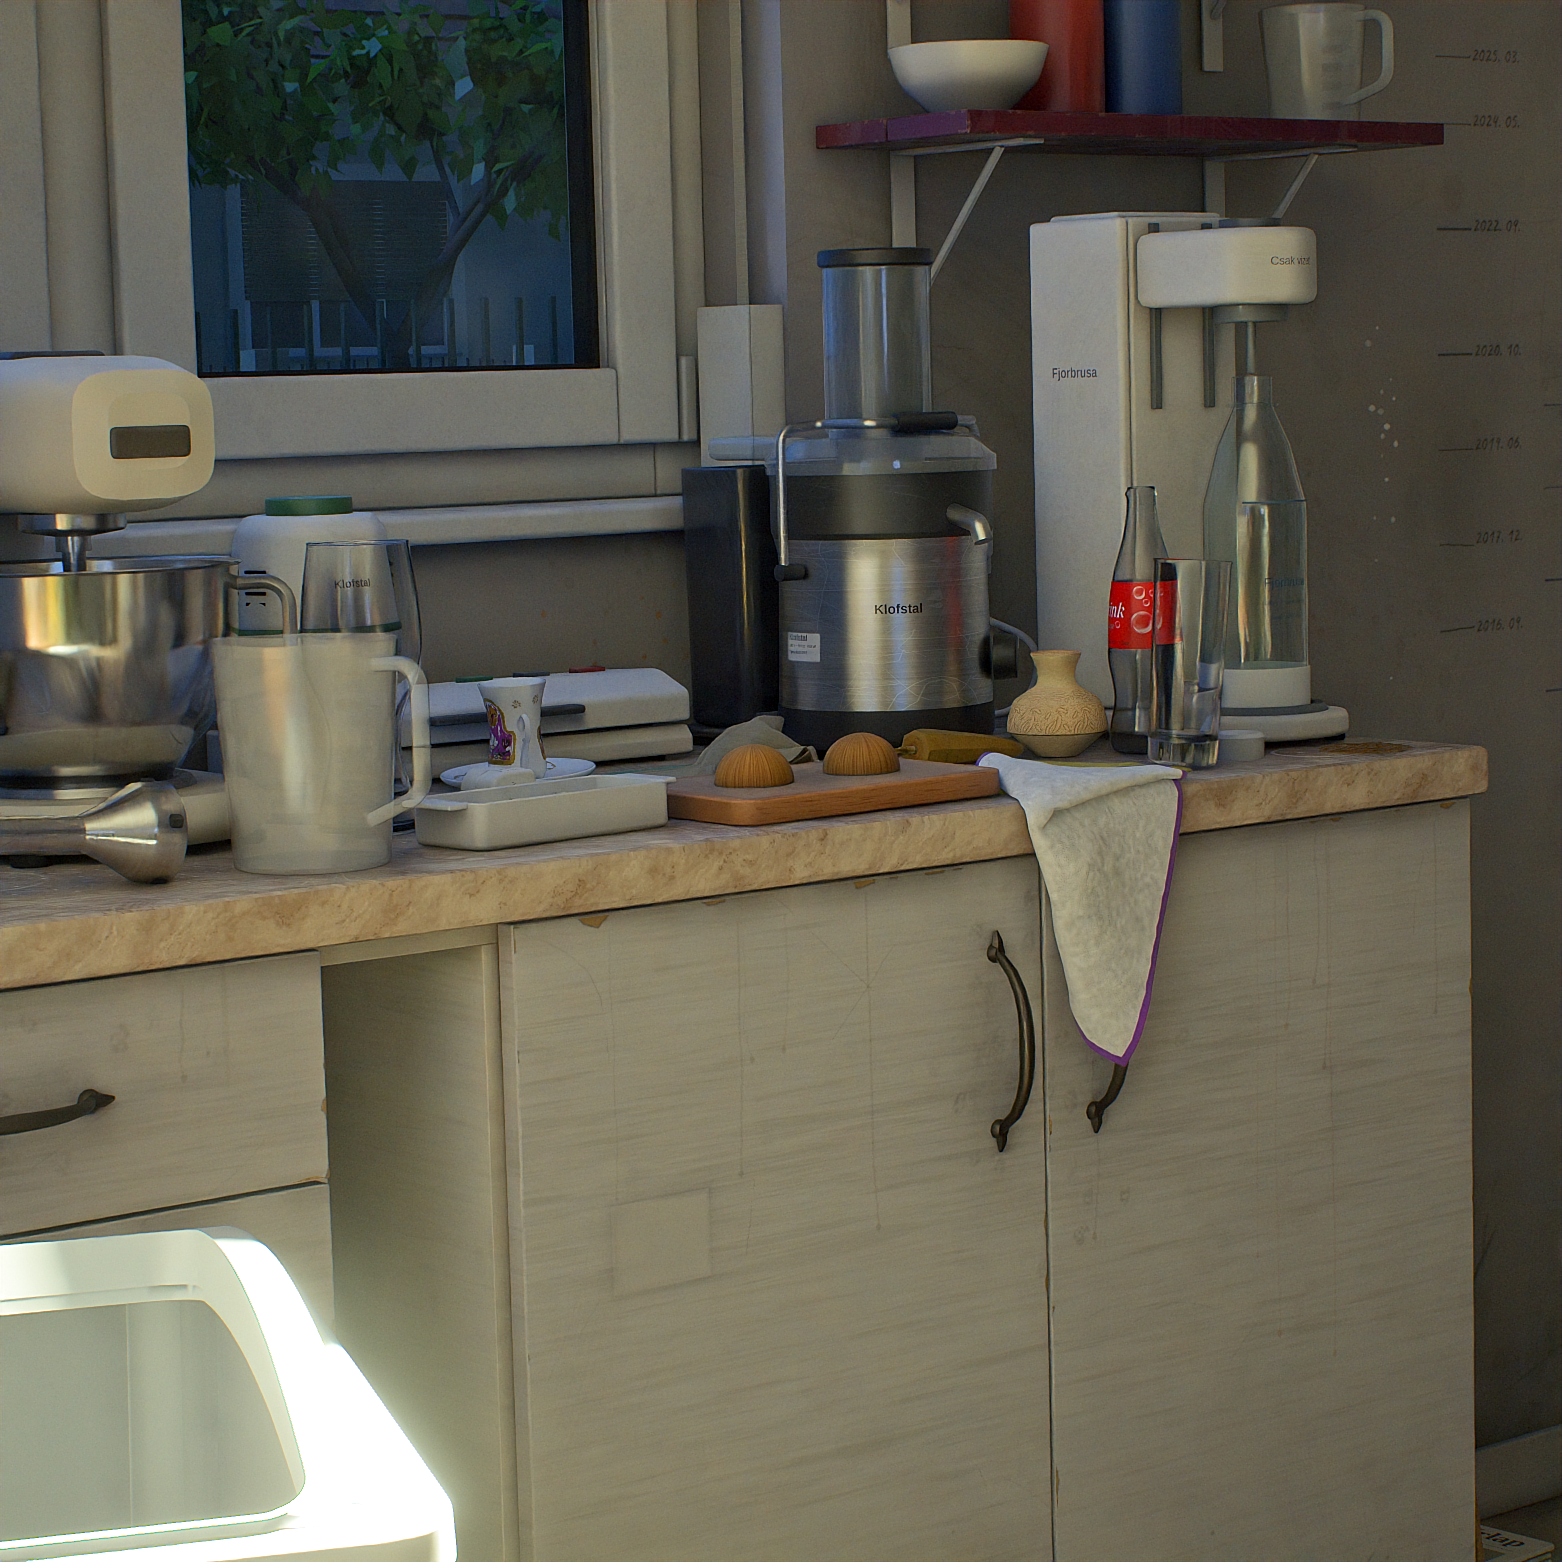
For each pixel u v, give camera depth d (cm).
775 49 324.3
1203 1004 281.5
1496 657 386.0
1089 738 295.1
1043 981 271.5
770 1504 258.7
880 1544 265.2
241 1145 230.8
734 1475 256.6
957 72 317.0
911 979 263.5
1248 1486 287.9
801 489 297.2
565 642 314.0
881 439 299.5
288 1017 232.3
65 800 247.1
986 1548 271.5
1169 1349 281.7
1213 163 355.3
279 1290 171.4
